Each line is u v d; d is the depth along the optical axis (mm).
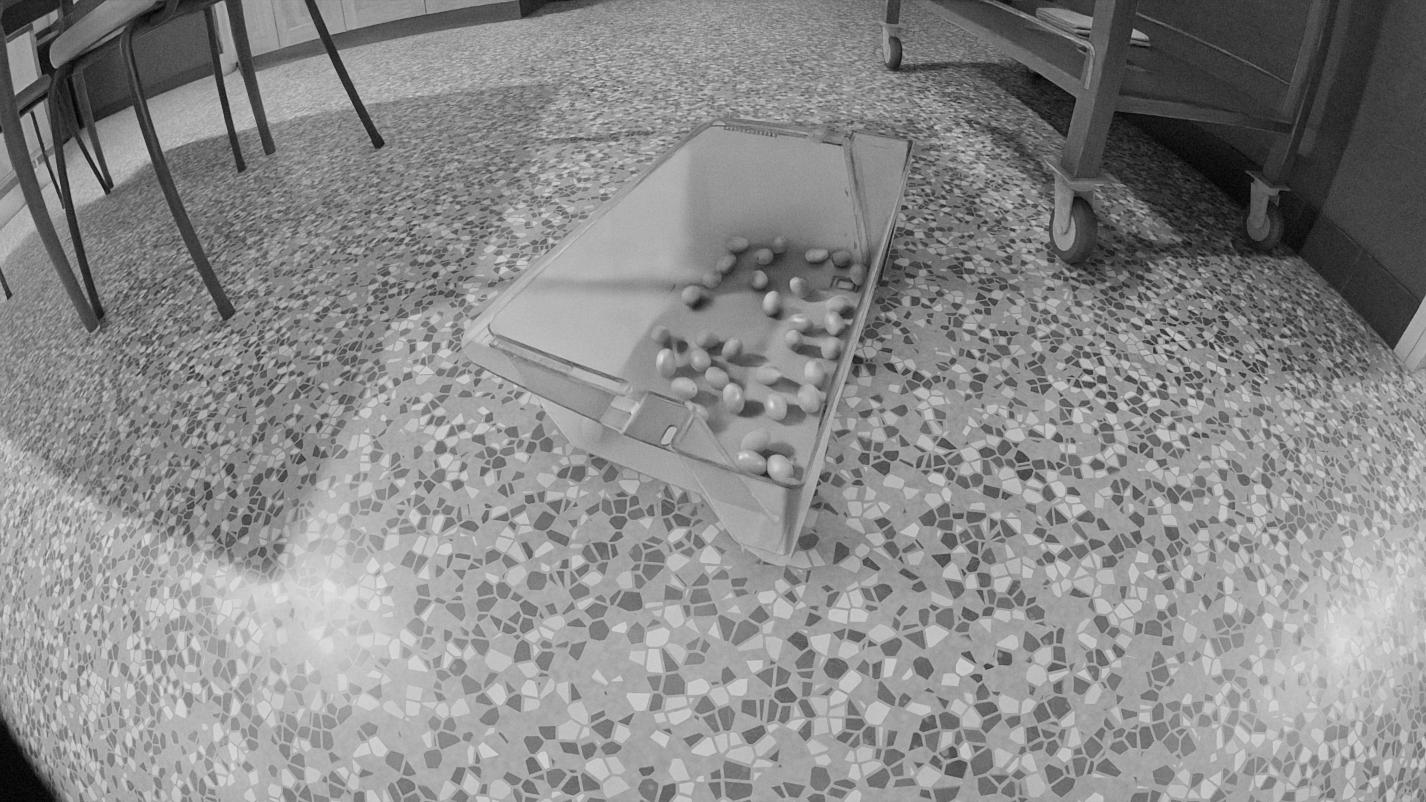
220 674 173
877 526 373
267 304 526
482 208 737
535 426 434
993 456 424
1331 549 286
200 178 858
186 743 107
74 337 378
